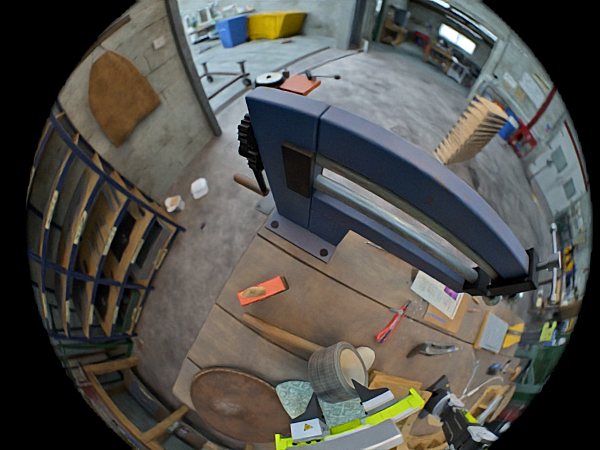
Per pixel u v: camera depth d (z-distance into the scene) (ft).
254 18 7.524
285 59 7.778
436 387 1.009
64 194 0.985
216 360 1.162
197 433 1.776
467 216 0.426
